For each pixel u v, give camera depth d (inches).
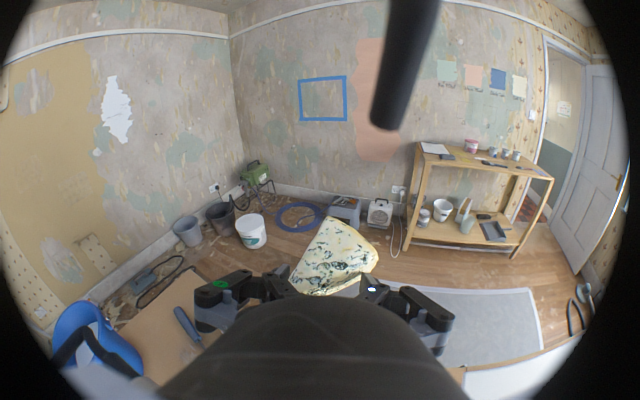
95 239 29.80
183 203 64.80
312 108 69.36
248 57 71.77
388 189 68.40
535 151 33.16
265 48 66.74
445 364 16.80
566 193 24.67
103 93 30.39
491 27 27.86
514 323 15.14
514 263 31.34
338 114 65.88
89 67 23.07
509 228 36.11
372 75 54.88
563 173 29.49
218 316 2.49
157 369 6.38
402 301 3.75
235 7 60.73
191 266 49.95
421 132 54.87
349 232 6.51
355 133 65.92
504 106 36.35
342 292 42.34
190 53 56.48
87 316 4.89
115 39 27.68
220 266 51.93
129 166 43.13
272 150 86.32
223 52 71.40
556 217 29.21
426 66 45.61
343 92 61.69
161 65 47.02
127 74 36.35
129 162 43.03
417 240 55.65
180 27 48.20
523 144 35.81
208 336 11.81
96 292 24.71
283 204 86.30
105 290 28.37
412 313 3.02
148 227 49.93
